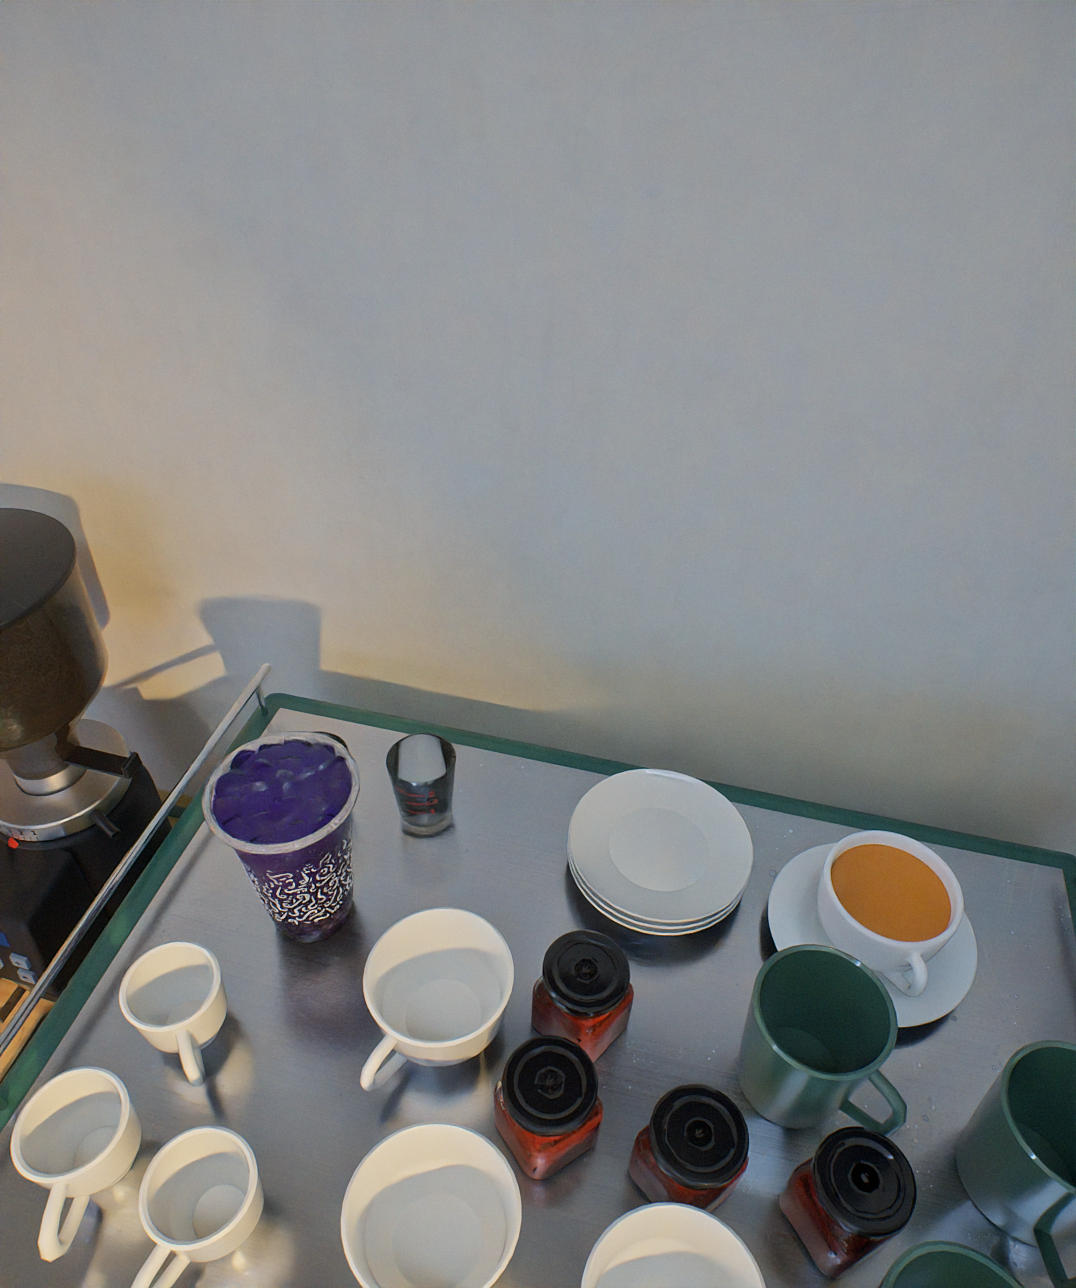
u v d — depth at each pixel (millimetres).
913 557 660
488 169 558
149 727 1055
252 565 838
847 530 660
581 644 799
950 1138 542
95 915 603
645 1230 469
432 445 702
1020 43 453
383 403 688
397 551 782
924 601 682
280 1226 499
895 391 585
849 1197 456
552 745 898
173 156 600
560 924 652
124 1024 586
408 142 559
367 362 669
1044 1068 507
